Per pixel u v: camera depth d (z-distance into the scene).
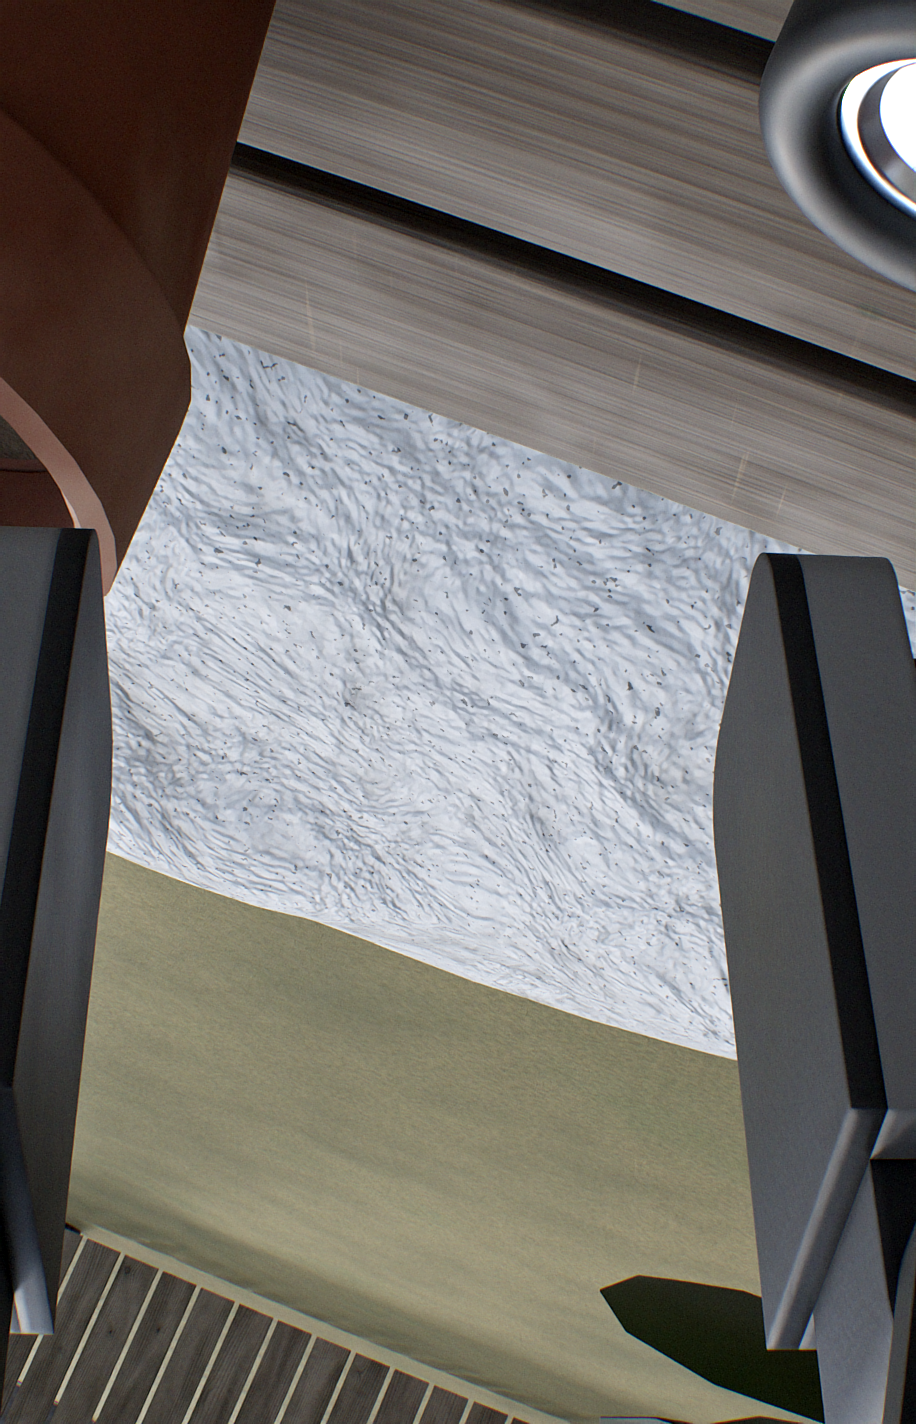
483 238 0.429
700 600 1.416
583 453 0.480
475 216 0.415
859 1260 0.101
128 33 0.296
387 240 0.434
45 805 0.106
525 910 1.722
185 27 0.308
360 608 1.559
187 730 1.773
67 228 0.279
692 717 1.470
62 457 0.285
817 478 0.451
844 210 0.296
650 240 0.400
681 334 0.424
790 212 0.376
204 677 1.709
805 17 0.271
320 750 1.722
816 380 0.420
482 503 1.458
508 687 1.541
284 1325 8.580
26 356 0.275
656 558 1.418
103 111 0.291
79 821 0.118
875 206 0.297
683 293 0.411
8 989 0.098
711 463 0.462
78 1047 0.120
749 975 0.122
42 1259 0.106
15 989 0.098
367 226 0.433
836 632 0.117
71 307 0.281
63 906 0.112
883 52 0.264
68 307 0.281
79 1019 0.120
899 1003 0.101
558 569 1.457
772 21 0.335
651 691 1.475
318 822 1.796
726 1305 0.303
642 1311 0.293
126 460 0.300
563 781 1.576
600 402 0.458
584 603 1.462
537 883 1.684
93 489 0.292
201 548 1.585
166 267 0.307
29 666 0.112
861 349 0.404
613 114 0.372
